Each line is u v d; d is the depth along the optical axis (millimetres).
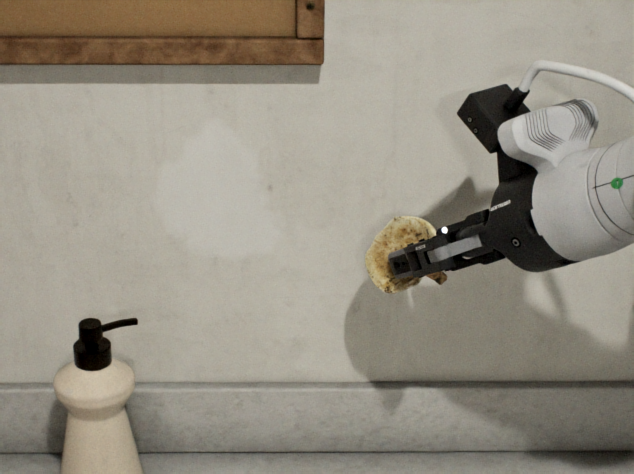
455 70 1205
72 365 1240
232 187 1251
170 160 1238
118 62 1174
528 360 1336
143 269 1286
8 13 1162
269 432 1349
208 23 1168
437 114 1223
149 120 1221
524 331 1322
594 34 1193
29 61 1172
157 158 1237
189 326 1314
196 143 1232
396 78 1208
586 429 1353
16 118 1219
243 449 1357
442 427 1350
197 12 1164
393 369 1339
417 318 1314
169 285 1294
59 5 1159
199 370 1336
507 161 1078
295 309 1308
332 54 1197
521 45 1196
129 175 1244
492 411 1342
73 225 1265
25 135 1226
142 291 1297
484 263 1110
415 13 1182
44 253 1278
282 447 1357
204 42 1167
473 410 1341
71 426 1253
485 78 1209
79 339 1225
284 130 1227
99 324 1222
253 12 1165
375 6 1179
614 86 1013
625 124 1230
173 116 1220
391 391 1331
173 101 1214
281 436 1351
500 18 1185
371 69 1204
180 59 1173
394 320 1315
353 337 1322
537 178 1046
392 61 1201
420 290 1301
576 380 1347
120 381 1234
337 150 1237
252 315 1310
